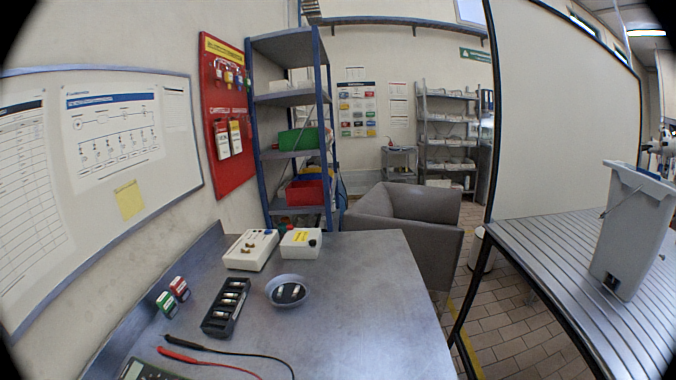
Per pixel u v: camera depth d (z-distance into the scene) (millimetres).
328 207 1180
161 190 452
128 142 329
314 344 339
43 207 120
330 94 1657
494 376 777
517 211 736
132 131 336
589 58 425
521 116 598
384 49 2682
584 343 204
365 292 461
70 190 183
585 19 1592
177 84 469
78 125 185
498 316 1177
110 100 253
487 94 2556
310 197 1216
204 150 666
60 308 123
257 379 264
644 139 2290
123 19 206
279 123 1532
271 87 1004
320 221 1785
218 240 704
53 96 108
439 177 3313
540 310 1083
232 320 371
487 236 737
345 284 491
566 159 636
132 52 279
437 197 1580
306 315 406
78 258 190
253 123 1024
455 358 975
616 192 263
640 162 738
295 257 592
